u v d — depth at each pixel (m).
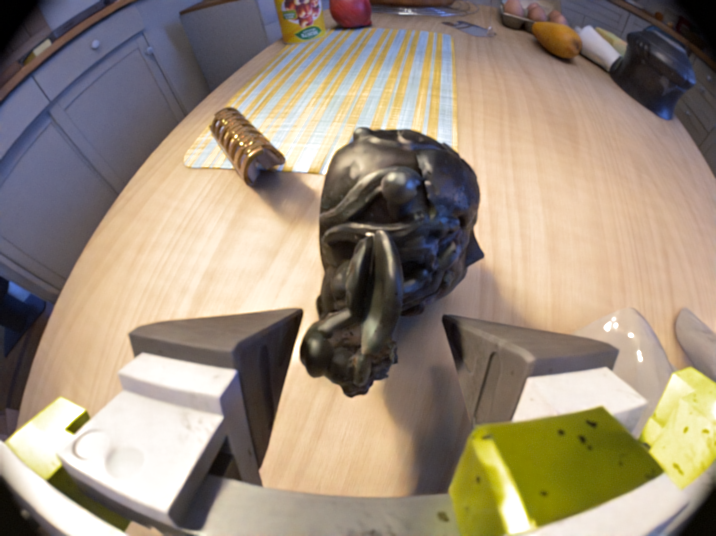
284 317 0.081
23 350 0.926
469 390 0.072
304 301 0.169
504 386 0.053
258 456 0.052
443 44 0.340
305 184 0.214
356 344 0.087
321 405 0.141
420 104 0.256
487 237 0.181
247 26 0.854
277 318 0.078
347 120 0.248
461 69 0.298
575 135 0.233
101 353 0.158
